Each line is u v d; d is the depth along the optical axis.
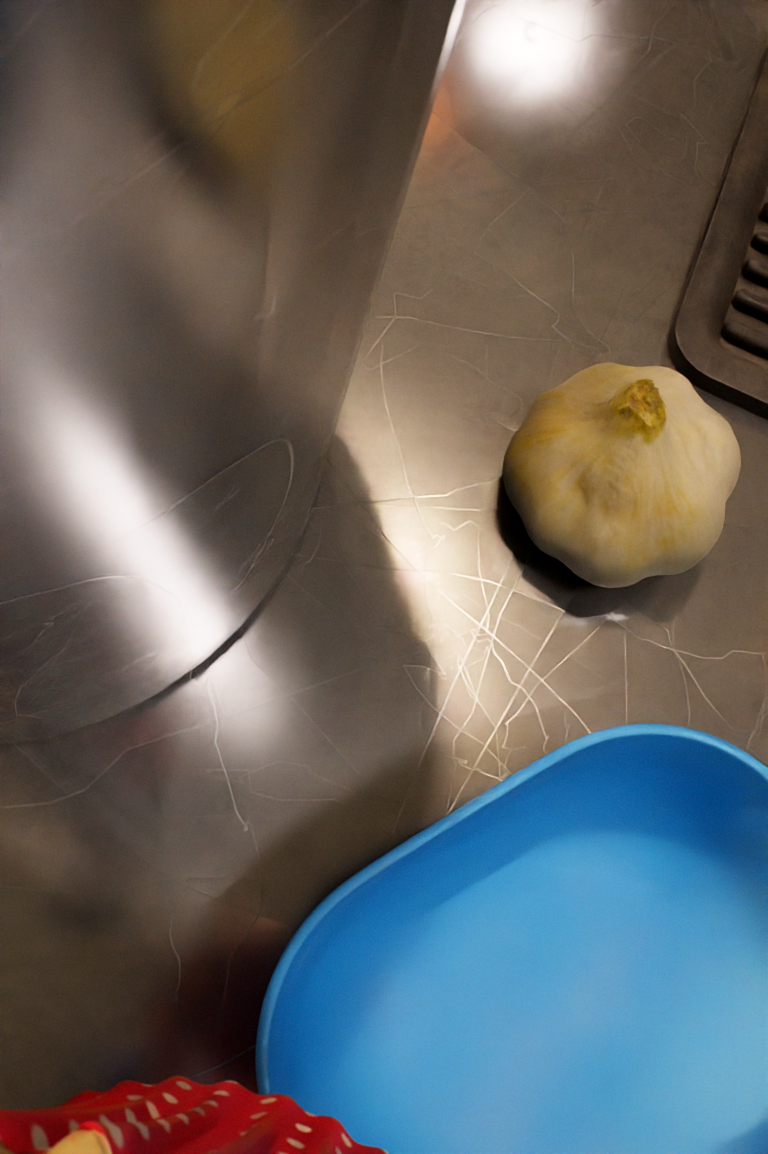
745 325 0.226
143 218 0.051
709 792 0.168
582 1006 0.177
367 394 0.219
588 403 0.188
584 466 0.185
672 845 0.181
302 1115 0.077
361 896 0.161
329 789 0.192
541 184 0.241
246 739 0.194
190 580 0.129
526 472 0.193
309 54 0.051
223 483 0.105
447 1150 0.167
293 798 0.191
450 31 0.079
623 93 0.254
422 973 0.176
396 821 0.191
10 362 0.054
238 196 0.058
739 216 0.235
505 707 0.199
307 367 0.101
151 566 0.110
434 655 0.202
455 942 0.178
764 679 0.205
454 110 0.247
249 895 0.184
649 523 0.184
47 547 0.084
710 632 0.208
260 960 0.181
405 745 0.196
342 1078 0.165
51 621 0.105
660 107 0.254
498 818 0.174
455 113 0.247
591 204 0.241
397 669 0.200
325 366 0.109
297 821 0.189
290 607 0.203
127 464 0.079
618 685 0.203
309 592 0.204
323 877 0.187
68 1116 0.056
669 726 0.153
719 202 0.237
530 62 0.255
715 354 0.221
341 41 0.054
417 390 0.220
